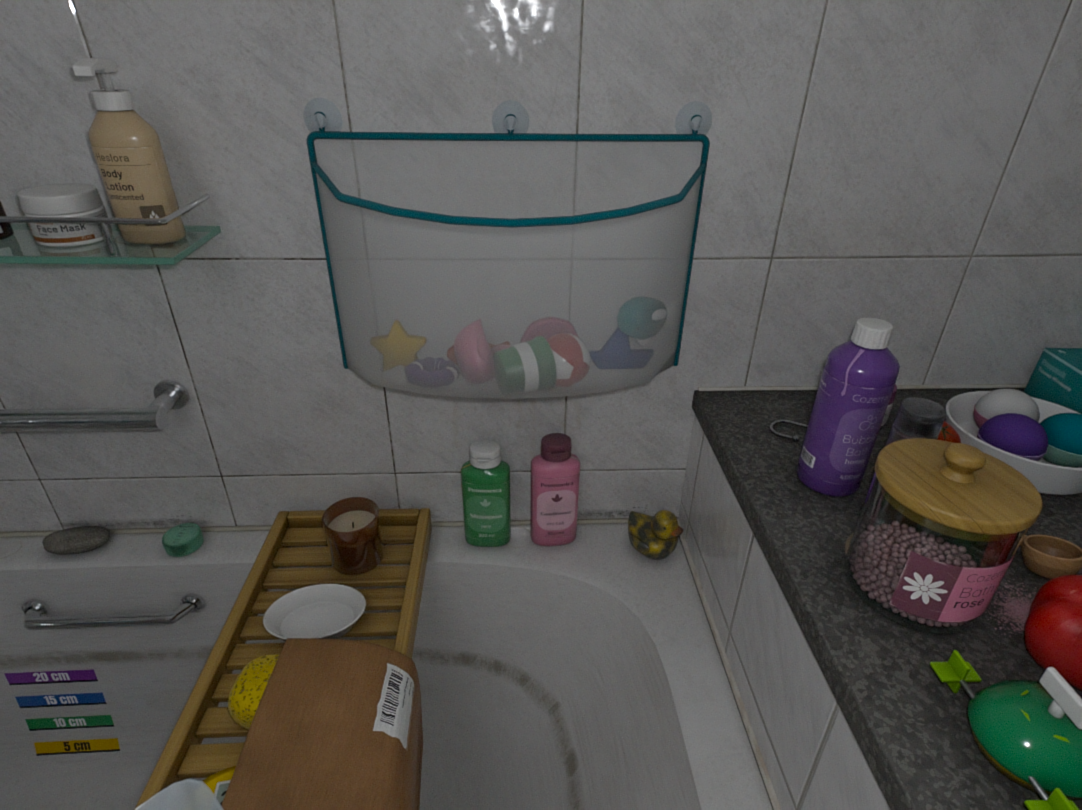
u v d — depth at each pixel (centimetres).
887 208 77.0
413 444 91.7
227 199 73.6
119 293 78.8
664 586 88.6
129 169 63.3
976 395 79.9
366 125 70.1
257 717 63.4
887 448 54.5
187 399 85.8
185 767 64.0
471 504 90.6
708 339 85.0
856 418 63.1
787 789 61.8
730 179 74.5
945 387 89.3
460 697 100.6
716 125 71.5
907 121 72.1
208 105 68.6
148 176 64.2
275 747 61.4
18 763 106.2
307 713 63.8
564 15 65.6
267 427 89.3
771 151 73.1
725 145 72.6
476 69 67.8
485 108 69.7
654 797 70.6
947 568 49.5
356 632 78.1
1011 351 87.6
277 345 83.0
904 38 68.0
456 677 100.1
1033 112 72.3
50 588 92.9
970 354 87.6
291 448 91.3
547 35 66.4
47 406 86.4
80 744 106.0
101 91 60.8
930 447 54.6
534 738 92.7
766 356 86.6
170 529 94.6
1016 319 85.2
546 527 92.9
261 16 64.8
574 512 92.7
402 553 89.6
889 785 44.0
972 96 71.2
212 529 97.3
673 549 92.6
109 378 84.6
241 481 93.9
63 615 95.2
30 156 70.7
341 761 61.1
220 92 68.0
